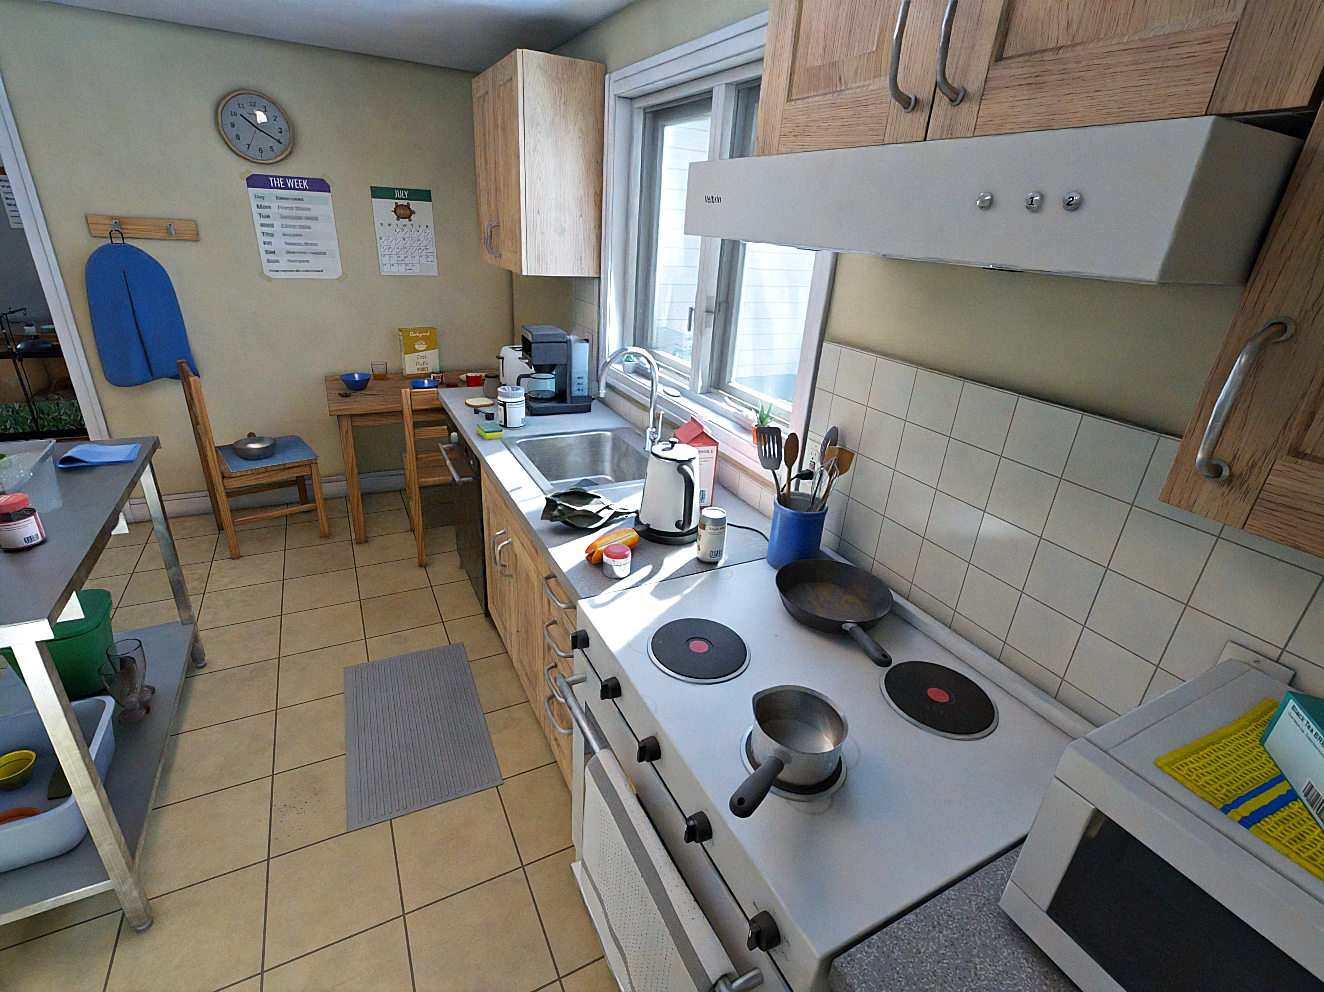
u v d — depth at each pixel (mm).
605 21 2244
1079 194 526
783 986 750
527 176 2299
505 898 1623
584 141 2344
